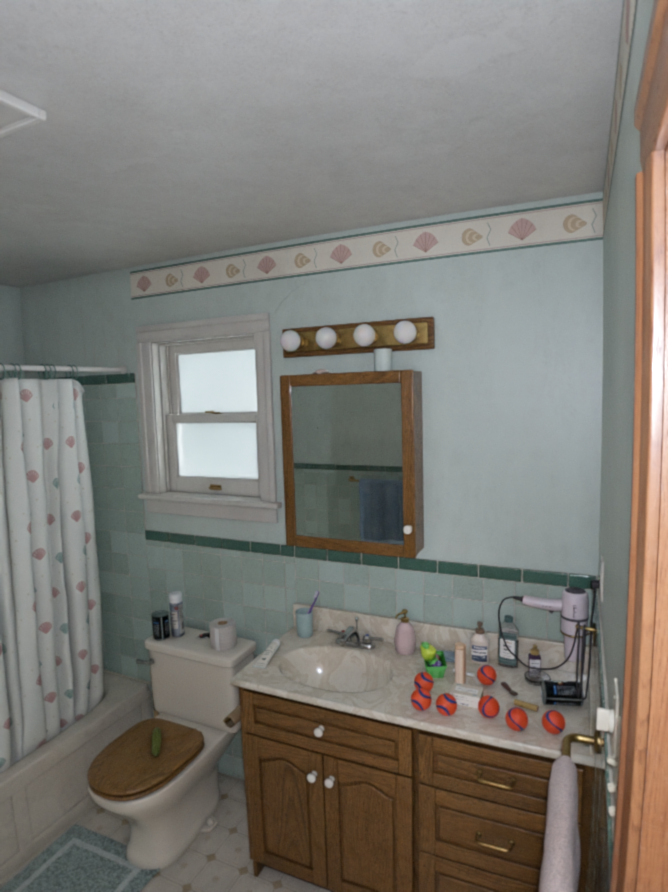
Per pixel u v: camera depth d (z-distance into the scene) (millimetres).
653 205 460
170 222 1880
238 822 2283
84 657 2408
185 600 2573
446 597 2031
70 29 849
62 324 2740
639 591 507
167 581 2606
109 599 2791
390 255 1992
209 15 836
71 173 1423
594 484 1784
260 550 2355
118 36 875
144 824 2009
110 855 2098
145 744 2141
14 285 2787
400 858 1690
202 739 2172
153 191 1583
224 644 2290
